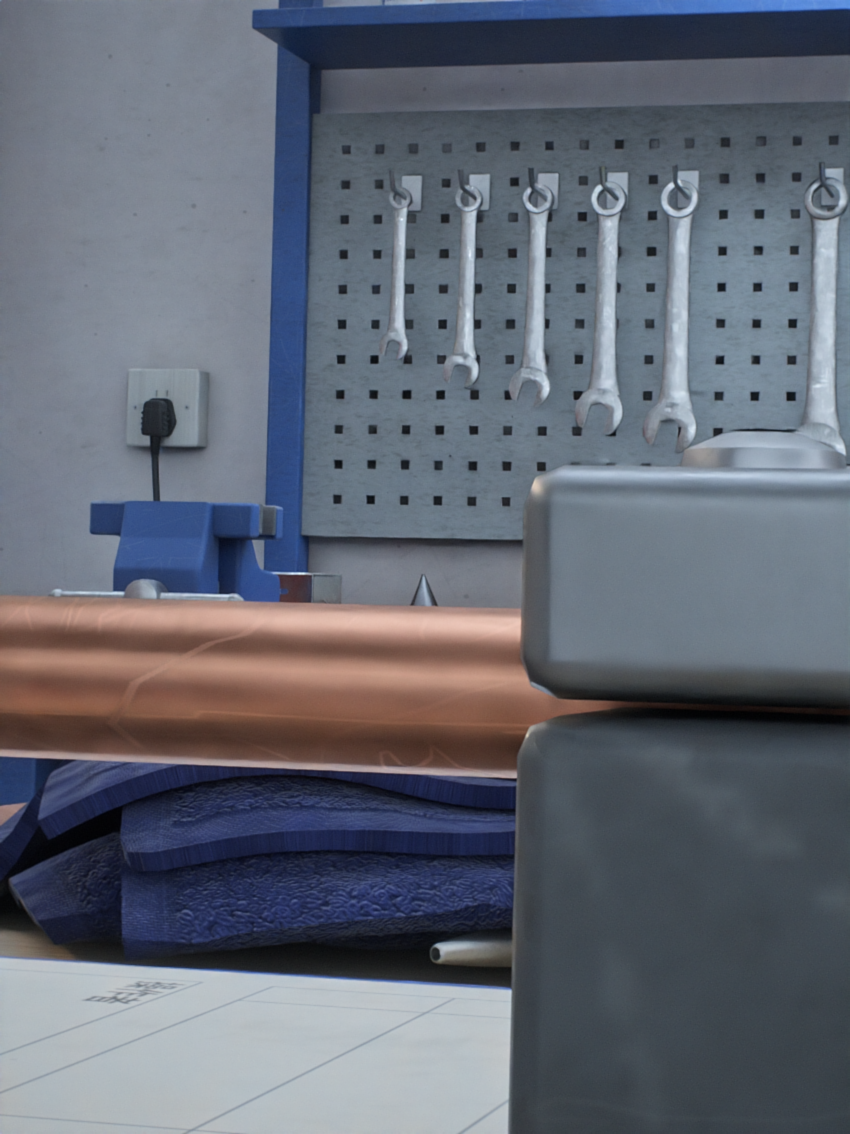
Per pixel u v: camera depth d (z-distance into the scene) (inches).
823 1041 5.08
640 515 5.18
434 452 117.47
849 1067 5.07
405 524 117.77
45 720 6.26
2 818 25.25
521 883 5.26
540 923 5.23
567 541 5.22
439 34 111.50
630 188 115.37
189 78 122.96
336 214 118.79
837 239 111.27
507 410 116.64
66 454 124.27
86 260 124.15
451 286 117.38
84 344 124.12
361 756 6.12
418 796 19.37
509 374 116.64
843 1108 5.07
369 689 6.03
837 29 108.58
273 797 19.30
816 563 5.10
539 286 114.41
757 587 5.12
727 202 114.26
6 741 6.34
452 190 117.43
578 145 115.99
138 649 6.20
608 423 113.20
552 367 116.15
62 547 124.26
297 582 97.39
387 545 120.19
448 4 109.14
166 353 123.06
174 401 121.41
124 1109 13.03
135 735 6.23
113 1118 12.79
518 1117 5.25
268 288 121.82
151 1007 16.31
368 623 6.12
